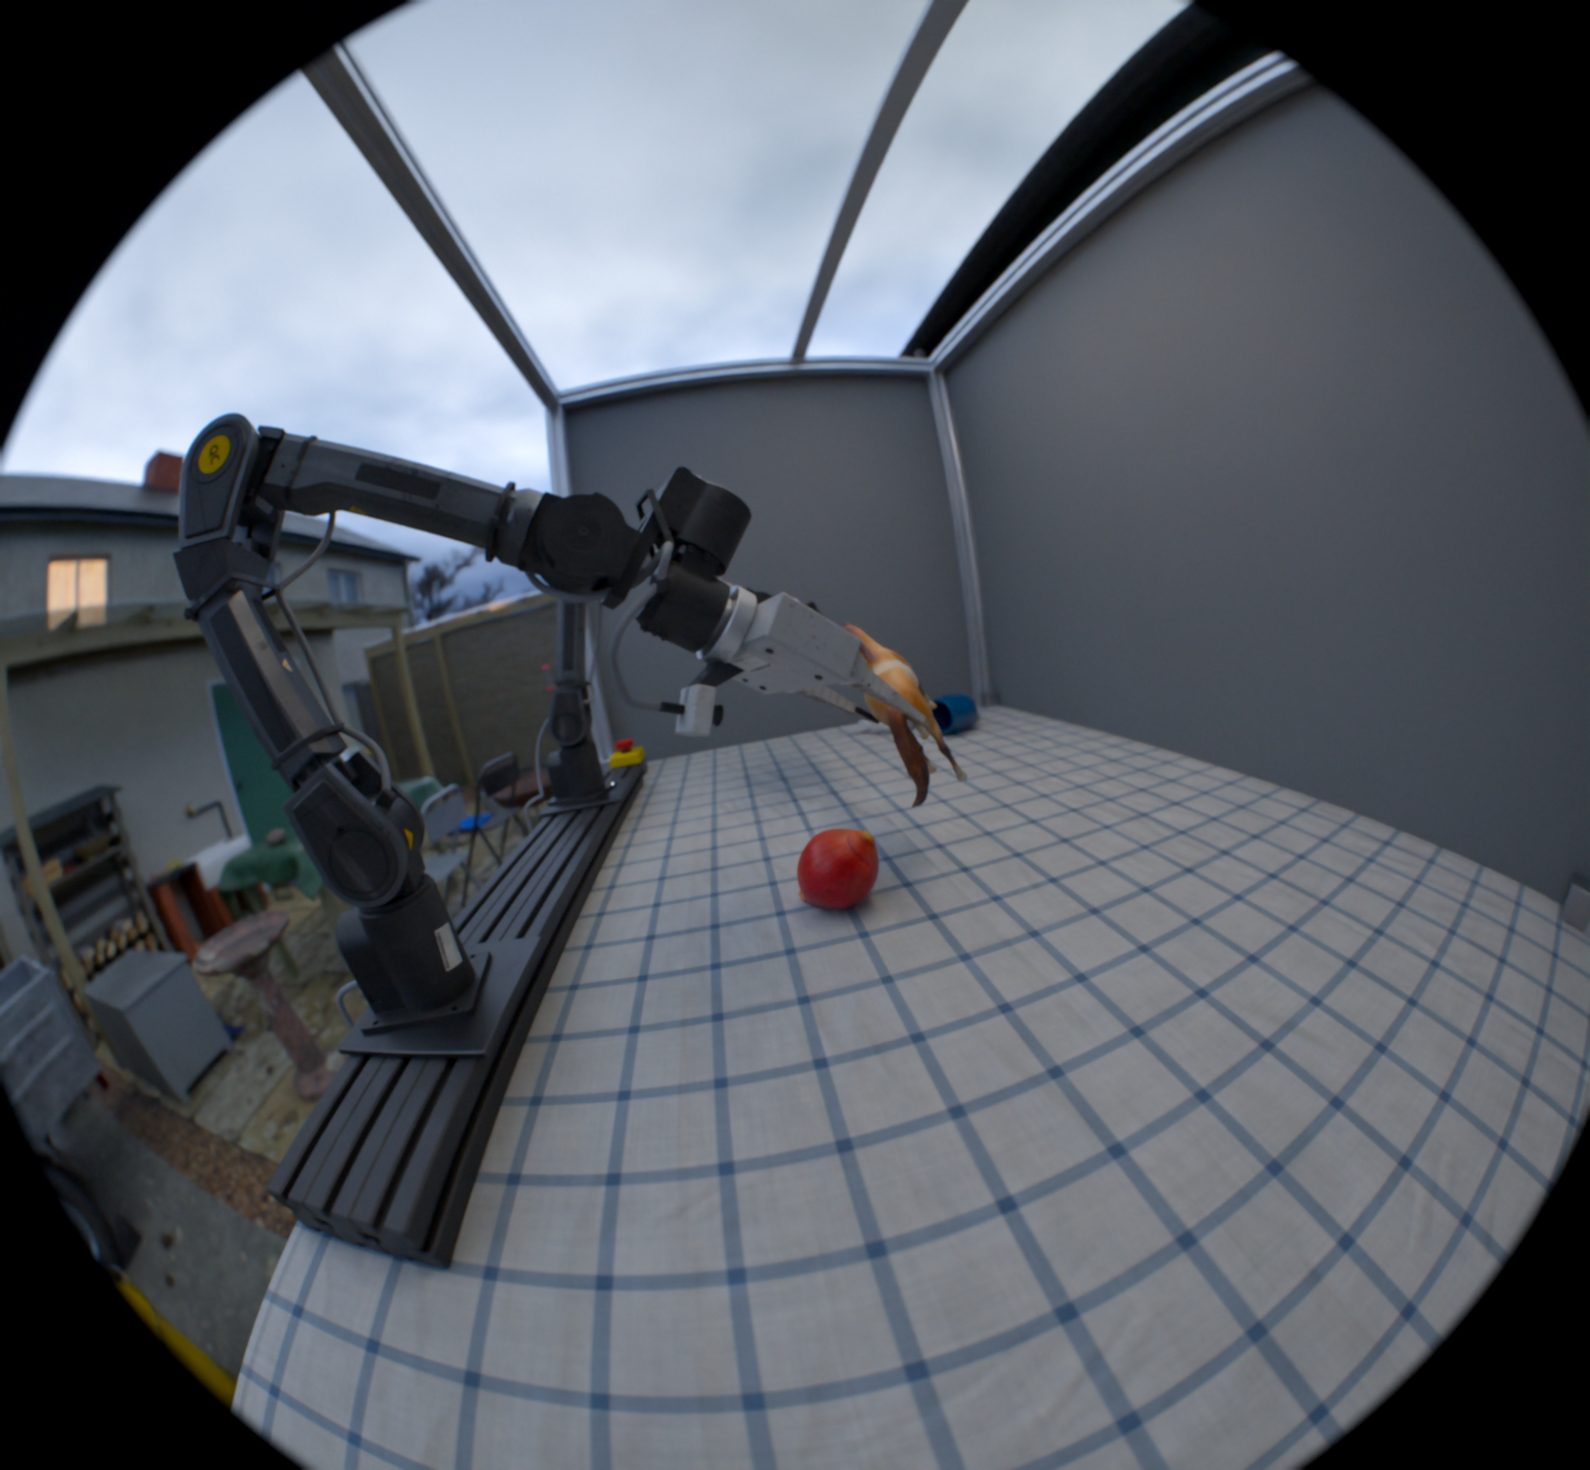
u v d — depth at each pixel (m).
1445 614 0.201
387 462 0.204
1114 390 0.569
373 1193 0.126
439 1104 0.194
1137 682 0.736
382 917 0.240
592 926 0.460
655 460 1.017
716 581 0.342
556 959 0.397
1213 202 0.204
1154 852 0.420
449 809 1.816
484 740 5.910
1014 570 1.025
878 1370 0.094
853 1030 0.293
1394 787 0.300
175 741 1.929
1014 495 0.941
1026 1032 0.260
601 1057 0.286
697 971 0.376
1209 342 0.364
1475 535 0.134
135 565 2.169
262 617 0.190
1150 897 0.355
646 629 0.335
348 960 0.239
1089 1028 0.248
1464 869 0.190
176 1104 0.598
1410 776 0.277
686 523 0.320
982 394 0.916
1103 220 0.381
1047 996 0.285
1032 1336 0.094
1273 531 0.404
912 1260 0.142
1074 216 0.406
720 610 0.337
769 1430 0.070
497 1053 0.267
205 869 1.923
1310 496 0.331
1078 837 0.486
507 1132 0.219
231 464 0.130
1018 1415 0.061
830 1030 0.296
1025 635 1.048
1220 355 0.359
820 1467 0.053
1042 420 0.767
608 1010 0.335
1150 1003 0.250
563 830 0.648
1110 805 0.545
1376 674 0.309
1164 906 0.338
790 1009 0.321
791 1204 0.179
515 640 5.667
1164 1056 0.209
